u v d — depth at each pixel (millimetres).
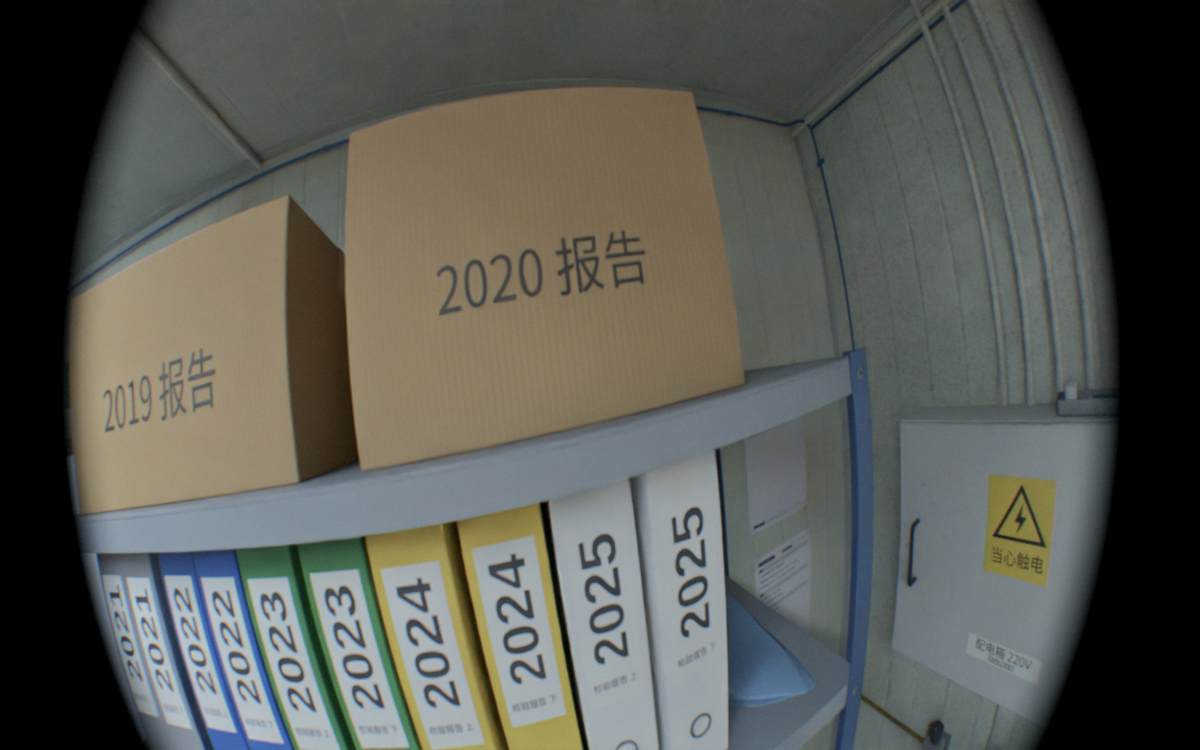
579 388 302
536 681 286
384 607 248
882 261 660
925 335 565
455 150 288
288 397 241
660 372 316
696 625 307
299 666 220
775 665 388
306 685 220
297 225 265
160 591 179
